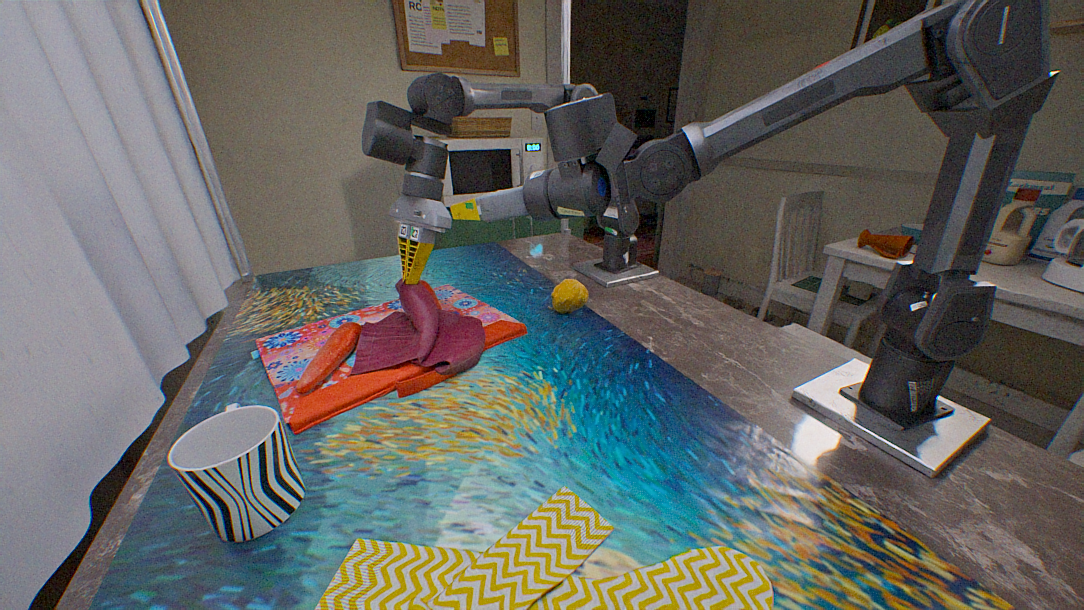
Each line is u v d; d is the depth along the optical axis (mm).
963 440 428
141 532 344
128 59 611
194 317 668
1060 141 1430
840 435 455
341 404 489
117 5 649
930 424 451
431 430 463
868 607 290
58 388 365
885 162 1912
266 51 1507
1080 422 784
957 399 1785
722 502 373
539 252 1122
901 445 422
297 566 318
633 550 331
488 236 1787
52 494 321
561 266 1009
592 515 359
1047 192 1370
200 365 591
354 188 1836
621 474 404
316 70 1605
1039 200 1389
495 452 432
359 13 1606
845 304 1687
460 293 813
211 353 623
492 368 583
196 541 337
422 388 531
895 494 381
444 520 357
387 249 2015
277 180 1677
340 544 336
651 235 4480
